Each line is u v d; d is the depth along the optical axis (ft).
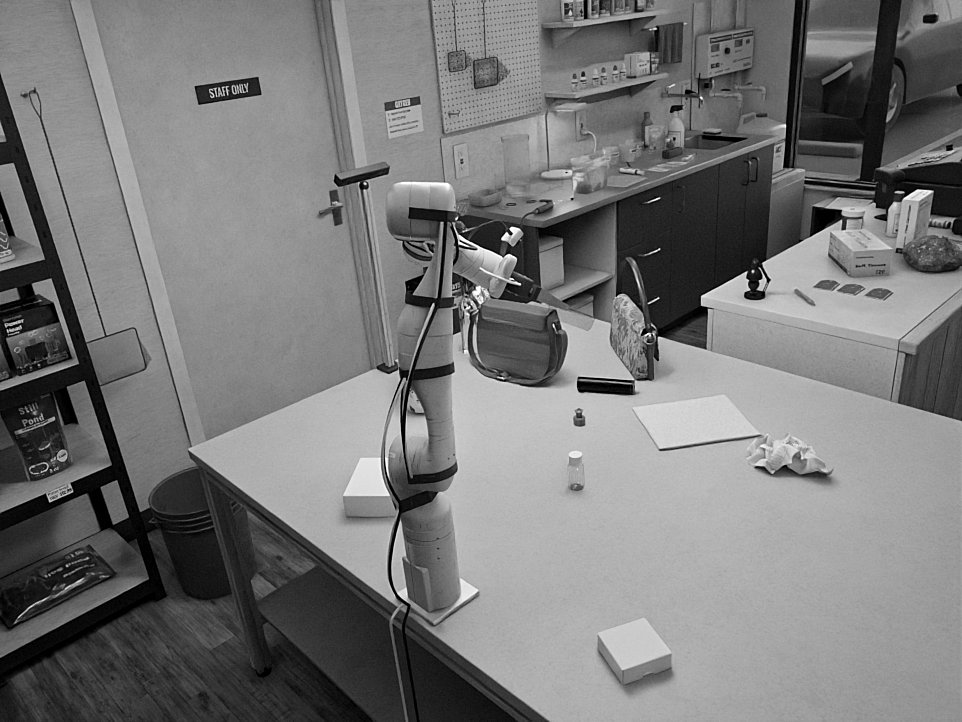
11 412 7.814
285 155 10.572
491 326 7.582
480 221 11.992
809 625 4.482
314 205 11.070
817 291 7.922
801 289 8.005
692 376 7.343
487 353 7.696
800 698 4.044
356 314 12.053
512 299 12.100
